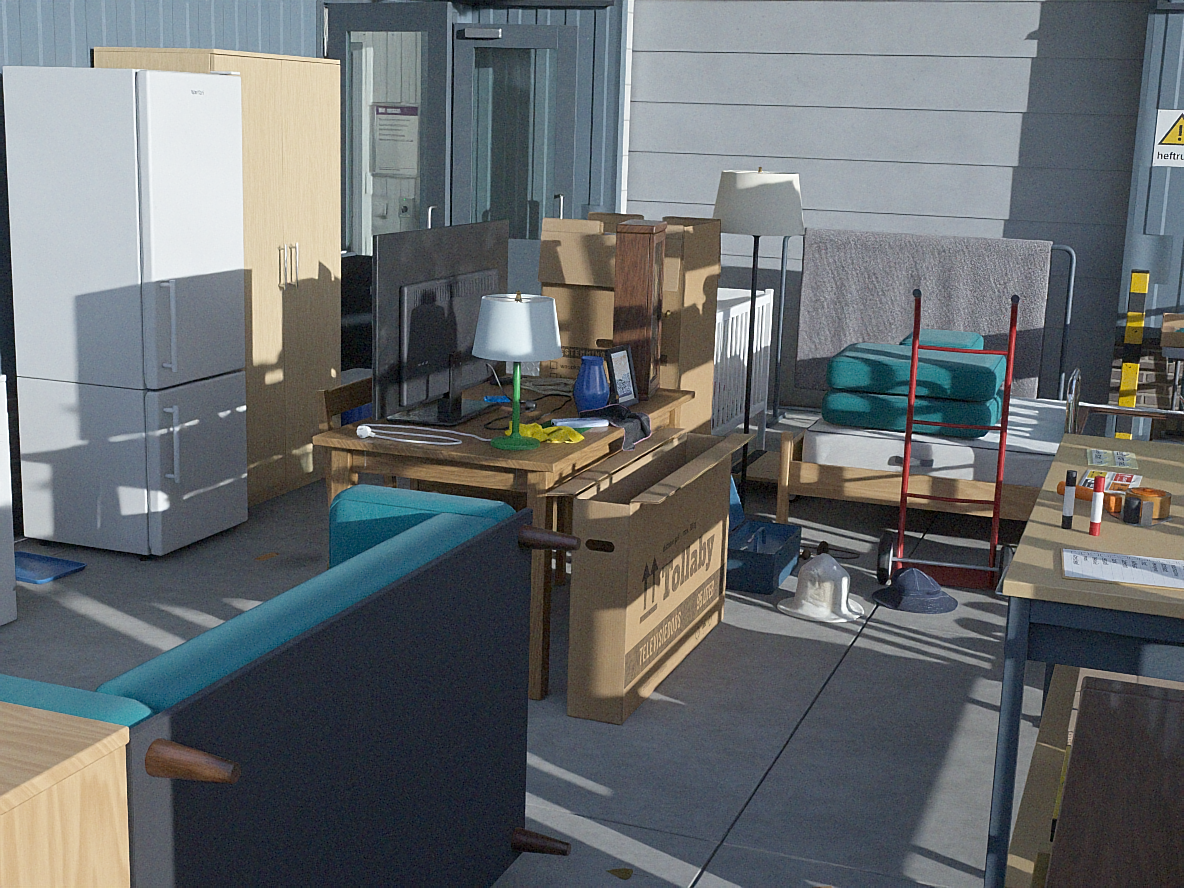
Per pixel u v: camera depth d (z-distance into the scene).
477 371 5.276
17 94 5.735
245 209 6.458
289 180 6.753
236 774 2.119
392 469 4.725
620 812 3.939
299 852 2.572
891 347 6.799
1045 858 1.954
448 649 3.050
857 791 4.109
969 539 6.672
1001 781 3.076
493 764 3.331
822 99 9.231
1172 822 2.029
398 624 2.831
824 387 8.967
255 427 6.702
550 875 3.601
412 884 3.005
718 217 6.441
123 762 1.988
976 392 6.307
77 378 5.878
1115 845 1.958
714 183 9.581
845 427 6.576
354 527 3.415
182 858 2.248
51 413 5.953
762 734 4.471
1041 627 3.031
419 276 4.853
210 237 5.979
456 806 3.167
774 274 9.574
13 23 5.923
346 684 2.666
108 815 1.970
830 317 8.879
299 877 2.581
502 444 4.621
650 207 9.766
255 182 6.507
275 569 5.914
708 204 9.630
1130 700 2.462
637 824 3.875
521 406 5.253
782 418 9.244
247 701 2.371
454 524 3.222
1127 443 4.356
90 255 5.752
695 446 5.399
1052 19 8.686
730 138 9.482
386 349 4.697
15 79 5.726
